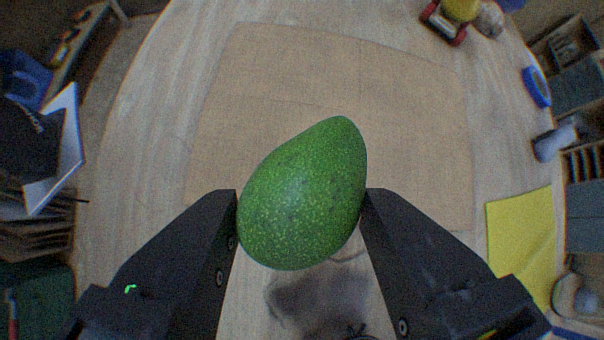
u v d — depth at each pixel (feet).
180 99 0.615
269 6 0.740
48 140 0.407
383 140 0.681
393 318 0.222
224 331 0.514
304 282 0.583
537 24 5.107
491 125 0.822
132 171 0.549
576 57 3.984
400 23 0.838
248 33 0.681
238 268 0.561
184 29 0.663
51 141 0.422
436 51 0.842
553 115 5.273
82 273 2.469
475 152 0.768
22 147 0.305
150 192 0.551
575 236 4.015
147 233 0.528
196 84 0.633
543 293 0.735
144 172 0.557
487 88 0.872
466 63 0.875
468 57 0.892
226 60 0.648
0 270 1.095
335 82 0.692
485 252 0.699
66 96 0.491
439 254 0.226
